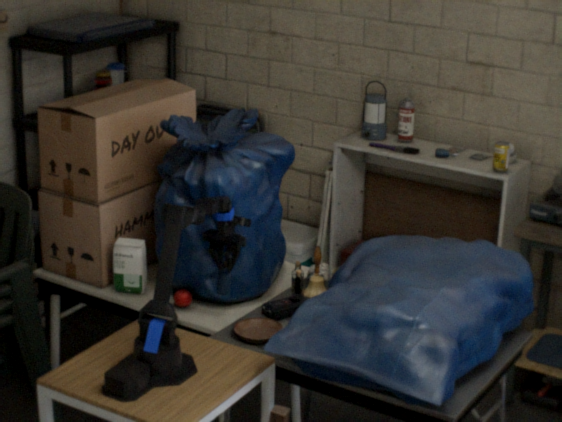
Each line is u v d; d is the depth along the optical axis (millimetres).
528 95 4244
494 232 4480
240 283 3324
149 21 4920
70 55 4536
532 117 4259
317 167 4924
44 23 4808
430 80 4477
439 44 4408
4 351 3478
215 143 3202
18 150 4867
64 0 4965
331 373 2783
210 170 3223
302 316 2822
